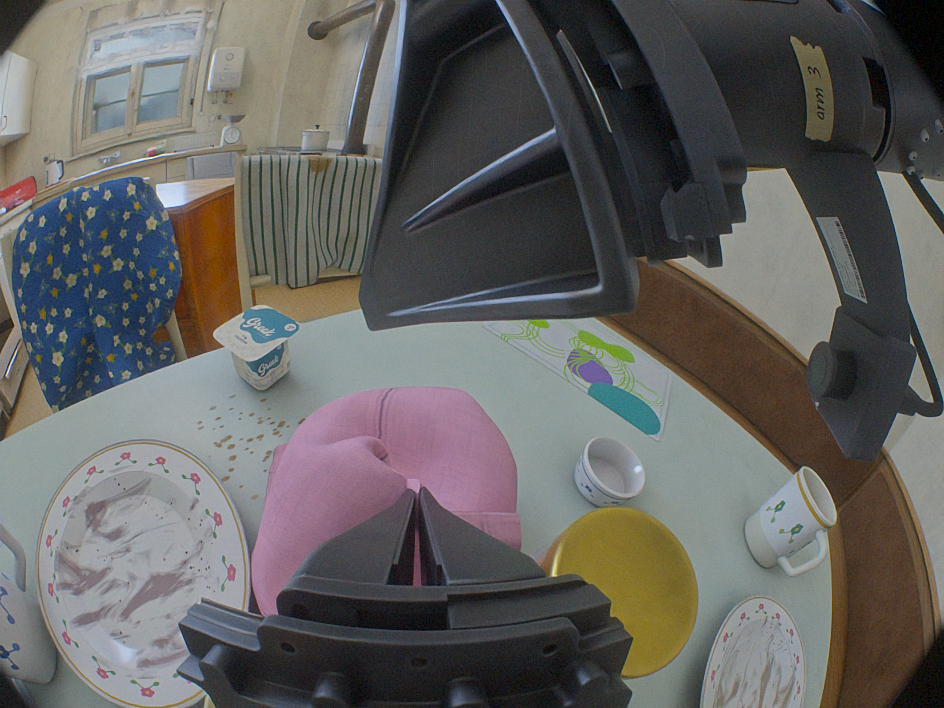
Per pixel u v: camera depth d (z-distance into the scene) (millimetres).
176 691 51
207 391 228
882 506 243
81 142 755
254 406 233
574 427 309
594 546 92
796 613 131
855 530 319
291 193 609
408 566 83
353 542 66
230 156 1384
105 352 373
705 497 262
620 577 83
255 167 528
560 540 94
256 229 624
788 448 630
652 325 915
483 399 312
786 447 636
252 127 1914
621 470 260
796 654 82
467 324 420
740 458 329
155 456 150
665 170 57
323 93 1891
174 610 93
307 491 124
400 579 62
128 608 75
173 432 185
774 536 180
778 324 638
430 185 62
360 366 307
